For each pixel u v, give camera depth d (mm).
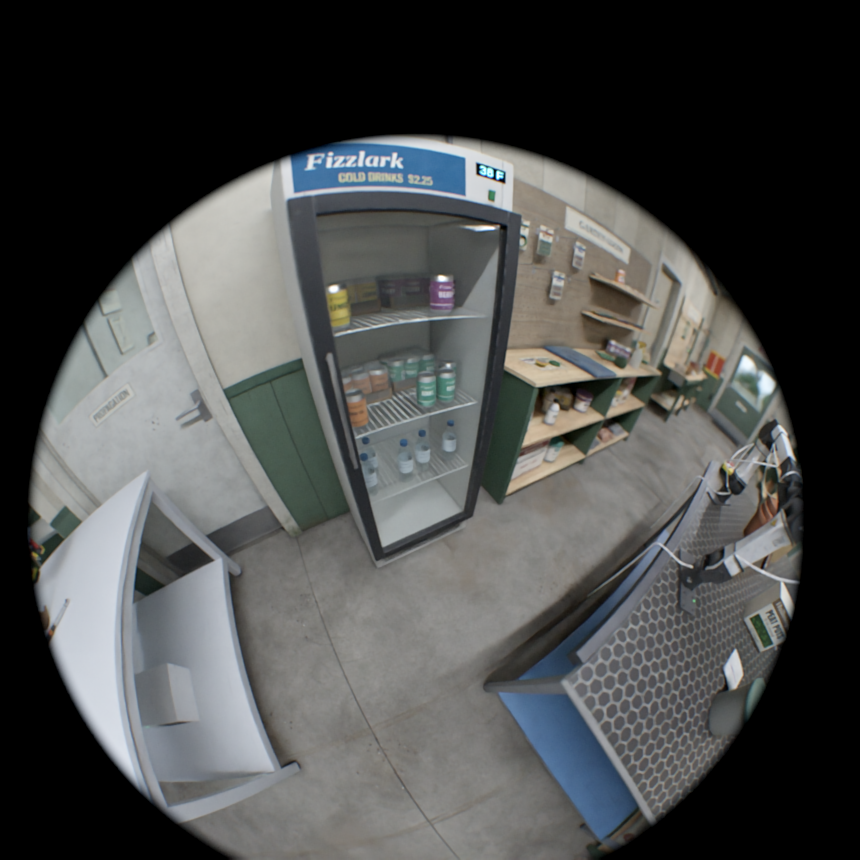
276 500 1310
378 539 1139
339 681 1089
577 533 1544
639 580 499
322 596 1355
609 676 361
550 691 465
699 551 495
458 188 261
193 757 575
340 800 712
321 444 1226
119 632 356
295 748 862
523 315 1077
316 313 404
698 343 2280
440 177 229
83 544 497
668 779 177
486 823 621
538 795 682
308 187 183
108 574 433
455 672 1112
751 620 299
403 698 1044
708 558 392
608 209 503
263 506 1432
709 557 388
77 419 415
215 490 1168
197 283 418
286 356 823
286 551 1525
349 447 667
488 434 963
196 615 1020
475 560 1466
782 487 225
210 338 600
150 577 1118
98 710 193
